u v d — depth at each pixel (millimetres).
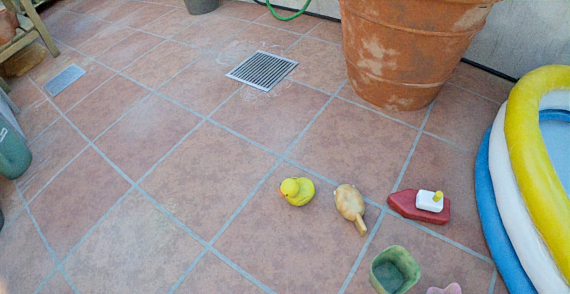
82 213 655
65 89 1049
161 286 539
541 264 382
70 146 819
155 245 599
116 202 676
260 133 805
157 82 1005
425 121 806
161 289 534
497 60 917
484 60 952
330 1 1177
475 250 549
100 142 821
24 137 845
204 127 833
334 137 782
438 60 646
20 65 1230
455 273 523
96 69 1124
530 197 405
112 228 627
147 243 602
